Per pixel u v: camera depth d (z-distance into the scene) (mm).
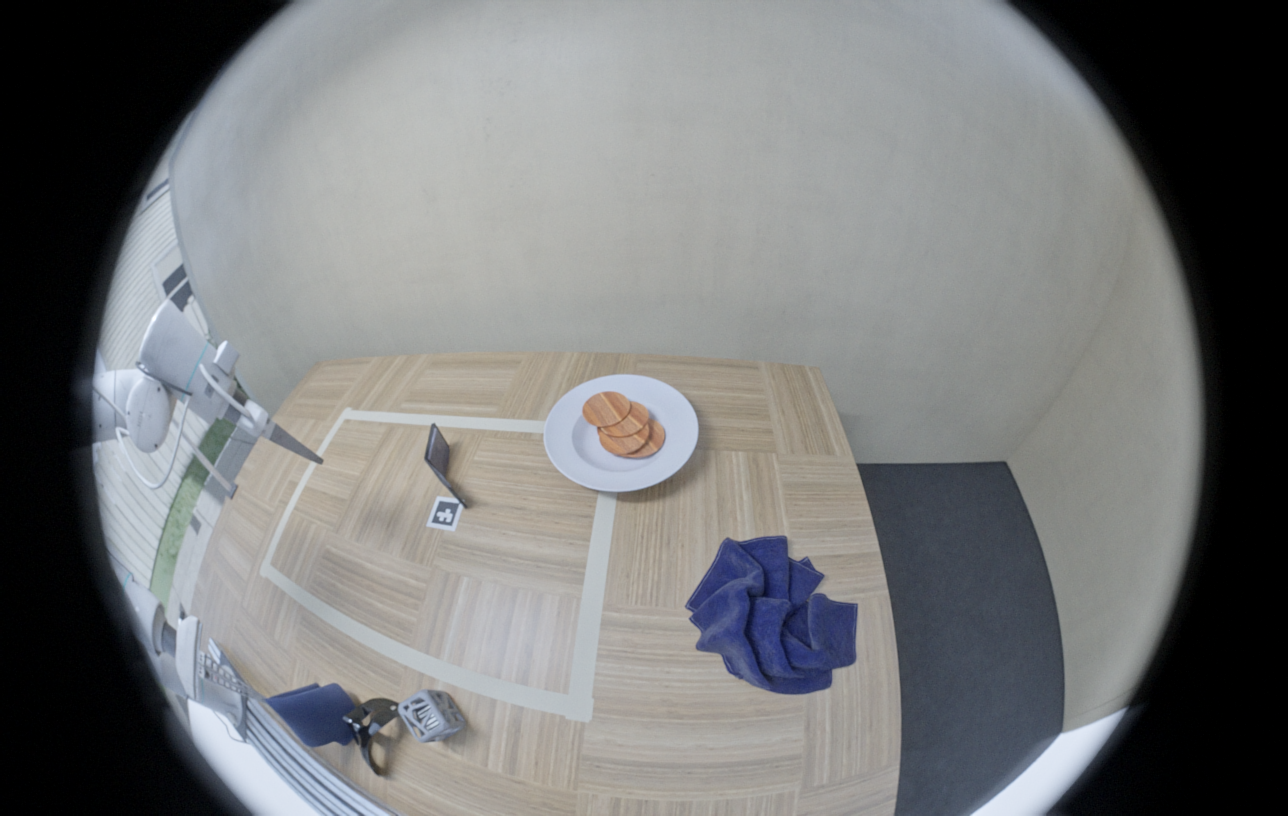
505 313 1088
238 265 719
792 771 289
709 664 425
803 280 937
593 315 1090
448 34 361
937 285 849
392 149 609
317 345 1170
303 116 372
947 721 657
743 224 832
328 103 387
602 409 707
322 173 586
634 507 612
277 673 266
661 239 888
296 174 541
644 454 654
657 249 912
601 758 323
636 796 279
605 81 550
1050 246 544
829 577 507
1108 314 521
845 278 909
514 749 319
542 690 391
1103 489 617
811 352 1134
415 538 546
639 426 671
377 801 165
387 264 913
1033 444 1280
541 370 876
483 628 449
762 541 543
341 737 221
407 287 992
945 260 775
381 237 832
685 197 790
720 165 713
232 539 433
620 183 768
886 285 897
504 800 251
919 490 1475
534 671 411
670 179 754
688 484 645
